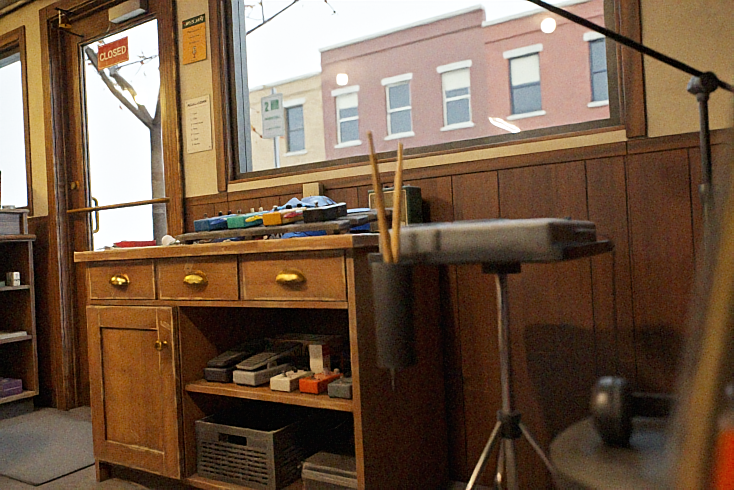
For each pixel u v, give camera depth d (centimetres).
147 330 180.0
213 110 235.3
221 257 163.5
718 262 31.0
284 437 163.6
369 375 144.5
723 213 30.9
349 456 161.9
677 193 149.1
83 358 297.4
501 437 117.4
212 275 165.5
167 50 246.9
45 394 306.3
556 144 164.9
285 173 217.6
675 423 33.0
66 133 298.6
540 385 168.7
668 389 151.1
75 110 296.6
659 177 151.2
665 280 151.0
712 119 144.7
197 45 240.4
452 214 182.1
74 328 297.3
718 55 143.7
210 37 235.4
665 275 150.9
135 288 183.9
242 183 229.1
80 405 298.1
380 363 98.1
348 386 147.1
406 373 161.4
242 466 165.3
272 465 159.6
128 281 185.3
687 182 147.9
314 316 208.9
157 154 638.2
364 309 143.9
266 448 160.6
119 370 187.8
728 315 30.9
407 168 190.2
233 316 194.2
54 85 295.6
